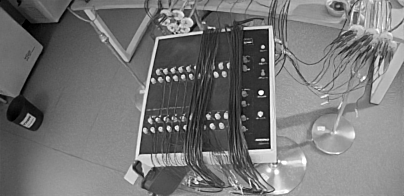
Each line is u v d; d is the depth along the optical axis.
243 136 0.882
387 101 2.036
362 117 2.000
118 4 1.409
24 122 1.851
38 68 2.261
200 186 1.261
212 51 0.986
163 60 1.006
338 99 2.044
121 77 2.155
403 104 2.027
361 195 1.839
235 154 0.884
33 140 2.013
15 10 2.250
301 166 1.868
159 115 0.937
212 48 1.014
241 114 0.931
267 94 0.950
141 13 2.372
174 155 0.885
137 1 1.403
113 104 2.080
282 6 1.341
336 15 1.307
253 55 0.999
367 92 2.059
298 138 1.962
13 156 1.971
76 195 1.862
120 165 1.928
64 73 2.211
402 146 1.932
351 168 1.893
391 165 1.893
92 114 2.061
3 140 2.026
